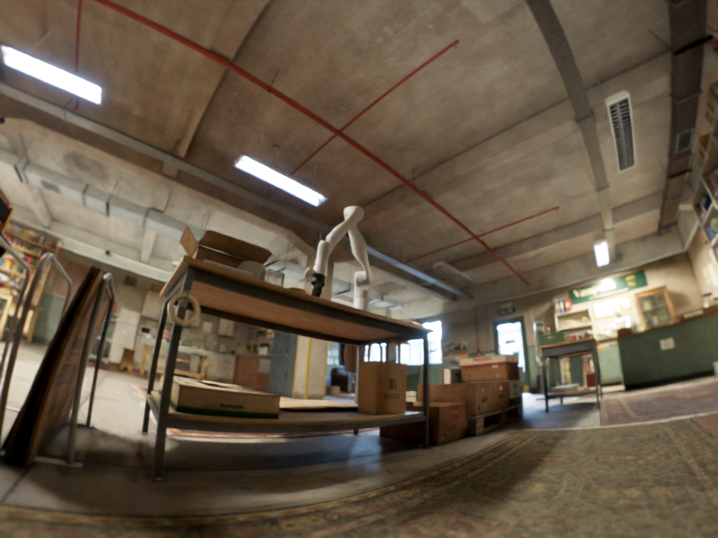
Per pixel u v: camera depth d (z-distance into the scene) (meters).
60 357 0.539
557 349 2.661
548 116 2.729
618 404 2.031
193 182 4.099
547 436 1.386
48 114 2.606
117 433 0.923
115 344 5.779
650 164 3.081
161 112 3.093
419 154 3.768
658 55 1.703
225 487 0.700
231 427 0.849
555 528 0.415
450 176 3.687
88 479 0.470
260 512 0.572
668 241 4.410
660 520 0.298
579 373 3.853
